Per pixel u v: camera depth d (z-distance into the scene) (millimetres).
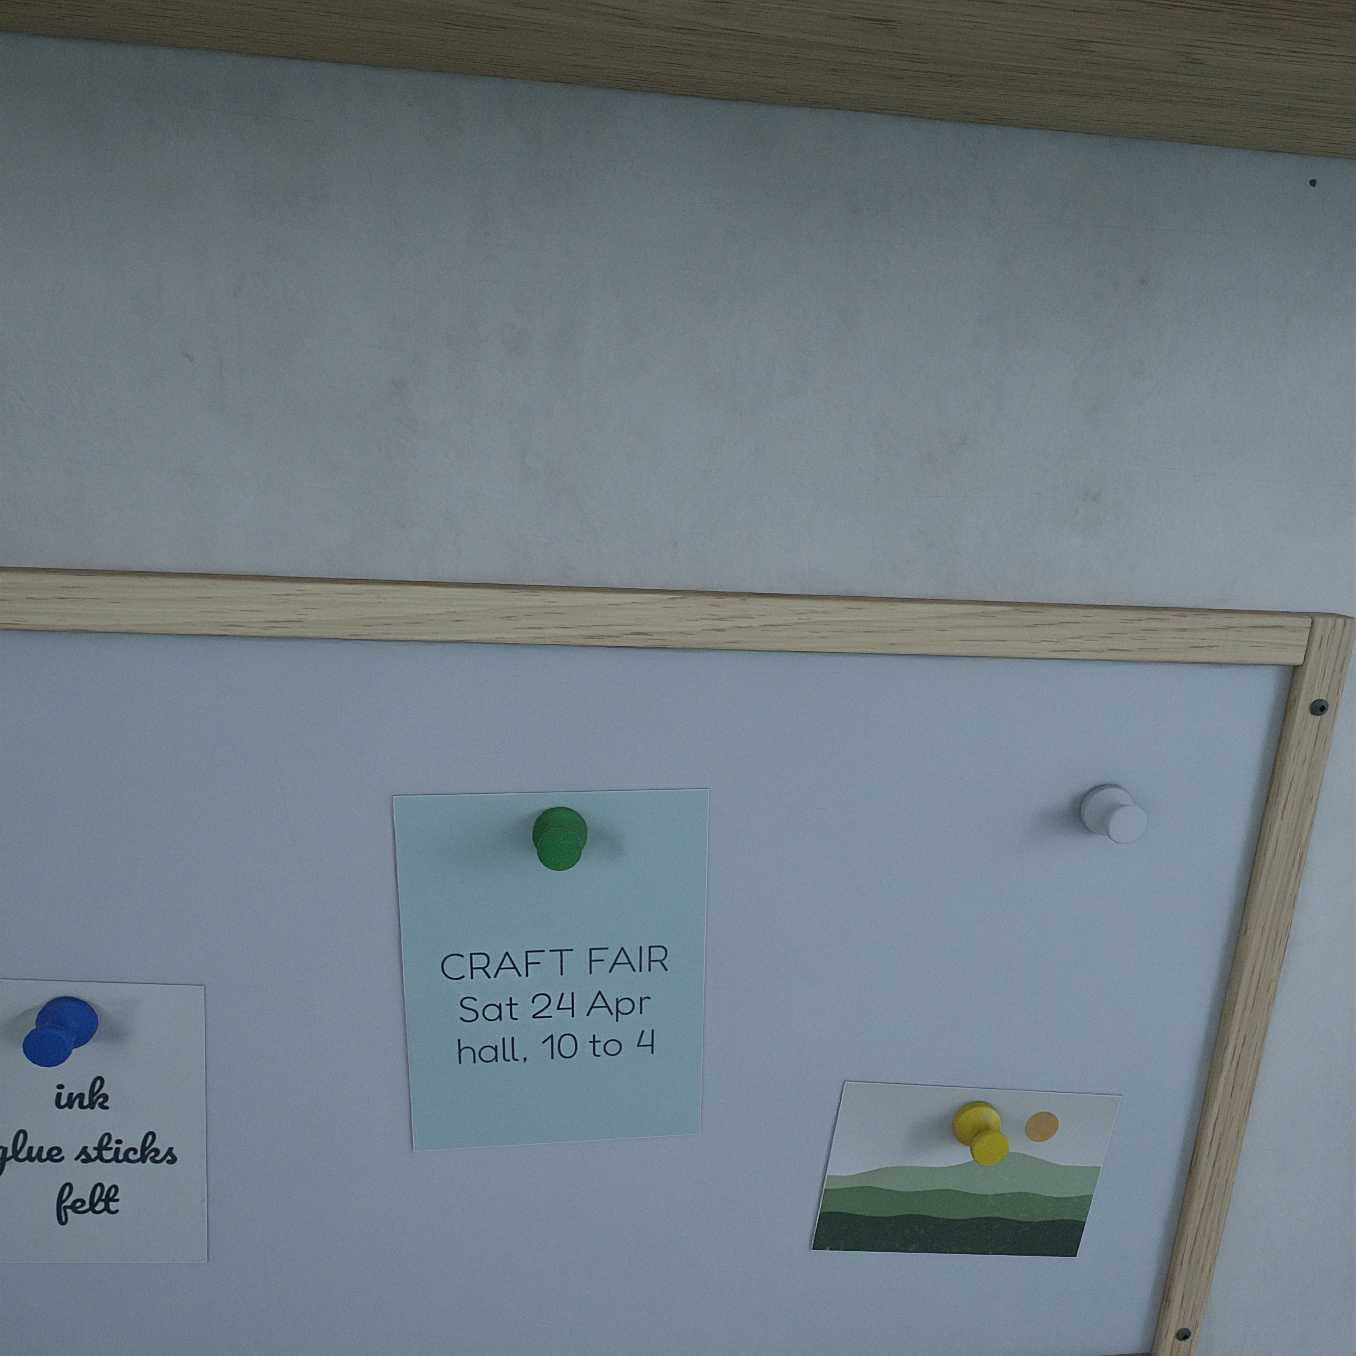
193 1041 408
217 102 336
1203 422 402
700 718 399
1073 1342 503
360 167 345
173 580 358
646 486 383
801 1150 456
